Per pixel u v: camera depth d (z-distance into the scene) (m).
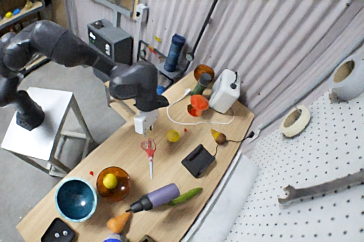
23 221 0.432
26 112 0.631
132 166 0.742
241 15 0.808
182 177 0.784
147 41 1.408
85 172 0.658
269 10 0.690
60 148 1.435
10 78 0.462
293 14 0.630
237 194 0.431
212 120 1.023
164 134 0.879
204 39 1.068
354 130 0.203
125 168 0.727
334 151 0.233
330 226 0.141
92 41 1.500
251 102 1.174
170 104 0.994
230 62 1.077
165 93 1.027
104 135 1.667
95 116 1.743
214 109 1.045
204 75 0.918
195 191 0.732
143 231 0.603
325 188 0.183
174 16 1.076
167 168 0.787
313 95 0.528
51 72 1.844
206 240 0.343
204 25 0.926
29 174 1.179
